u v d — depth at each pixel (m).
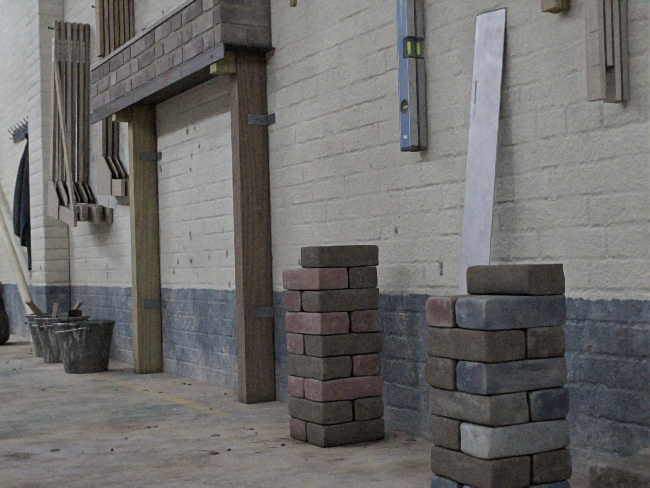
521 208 2.444
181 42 3.925
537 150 2.388
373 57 3.046
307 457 2.610
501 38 2.478
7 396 4.065
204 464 2.557
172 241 4.673
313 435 2.778
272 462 2.557
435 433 2.056
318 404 2.747
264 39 3.662
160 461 2.614
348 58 3.182
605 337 2.199
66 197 5.714
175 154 4.617
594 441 2.235
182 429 3.116
